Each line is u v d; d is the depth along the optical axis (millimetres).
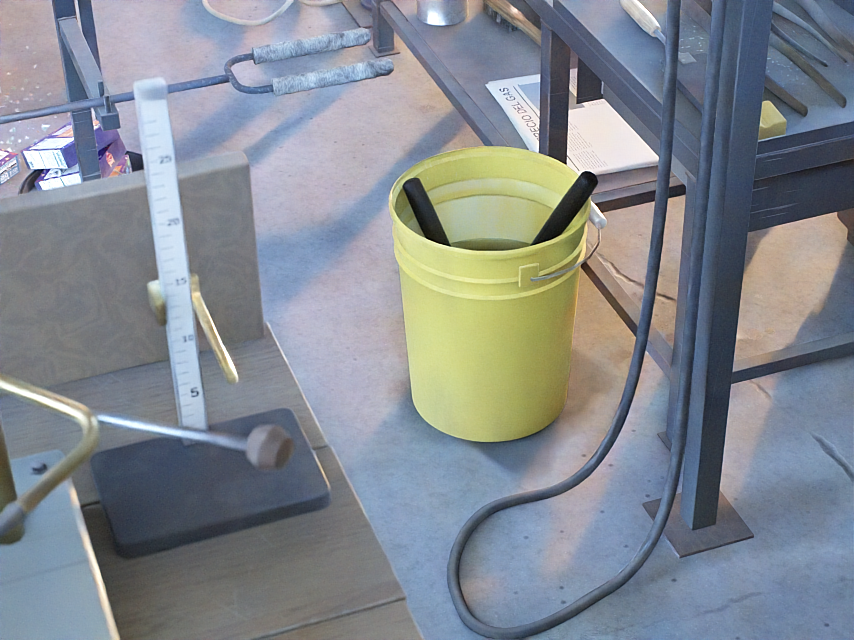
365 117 3474
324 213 3183
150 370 1394
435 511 2517
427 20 3523
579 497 2537
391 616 1167
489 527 2488
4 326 1332
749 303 2928
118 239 1324
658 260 2324
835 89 2424
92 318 1356
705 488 2426
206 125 3458
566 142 2861
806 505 2515
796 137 2322
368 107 3507
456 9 3506
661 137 2212
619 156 3073
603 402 2717
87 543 1138
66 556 1127
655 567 2416
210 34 3786
